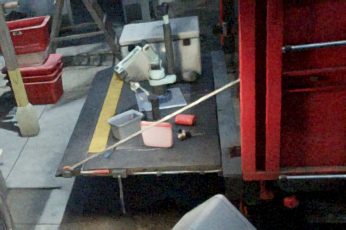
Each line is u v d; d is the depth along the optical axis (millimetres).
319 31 2099
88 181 4186
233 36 4050
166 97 3543
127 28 4104
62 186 4205
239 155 2537
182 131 3038
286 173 2466
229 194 2742
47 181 4326
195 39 3715
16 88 4906
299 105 2301
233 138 2969
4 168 4691
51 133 5118
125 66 3283
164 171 2889
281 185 2677
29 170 4558
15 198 4200
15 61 4783
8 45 4658
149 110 3524
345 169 2382
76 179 4254
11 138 5218
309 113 2310
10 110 5877
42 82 5604
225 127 3100
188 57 3807
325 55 2147
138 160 2983
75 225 3705
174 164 2863
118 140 3249
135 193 3894
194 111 3372
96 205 3866
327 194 2636
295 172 2450
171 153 2970
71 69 6649
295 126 2363
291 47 2096
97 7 6441
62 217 3826
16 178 4483
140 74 3988
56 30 6737
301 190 2663
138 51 3240
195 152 2924
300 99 2284
